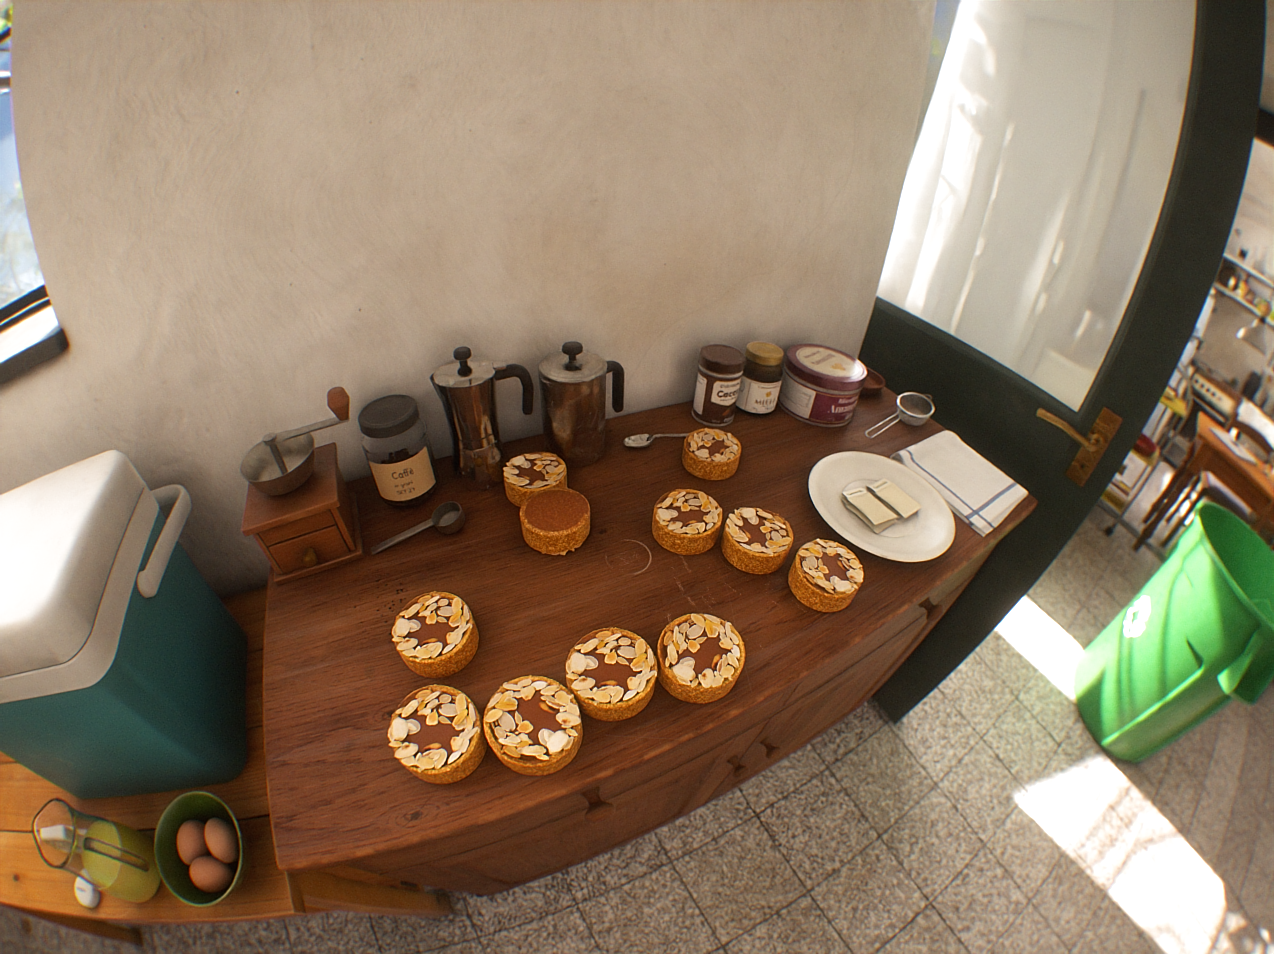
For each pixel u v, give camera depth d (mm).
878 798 1029
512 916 768
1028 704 1213
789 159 611
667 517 536
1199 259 366
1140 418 526
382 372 535
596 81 441
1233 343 2049
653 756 360
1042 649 1384
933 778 1058
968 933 682
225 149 295
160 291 330
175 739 286
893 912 772
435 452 640
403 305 501
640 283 636
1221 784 736
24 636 147
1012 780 1013
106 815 245
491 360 549
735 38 463
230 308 390
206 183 303
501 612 456
